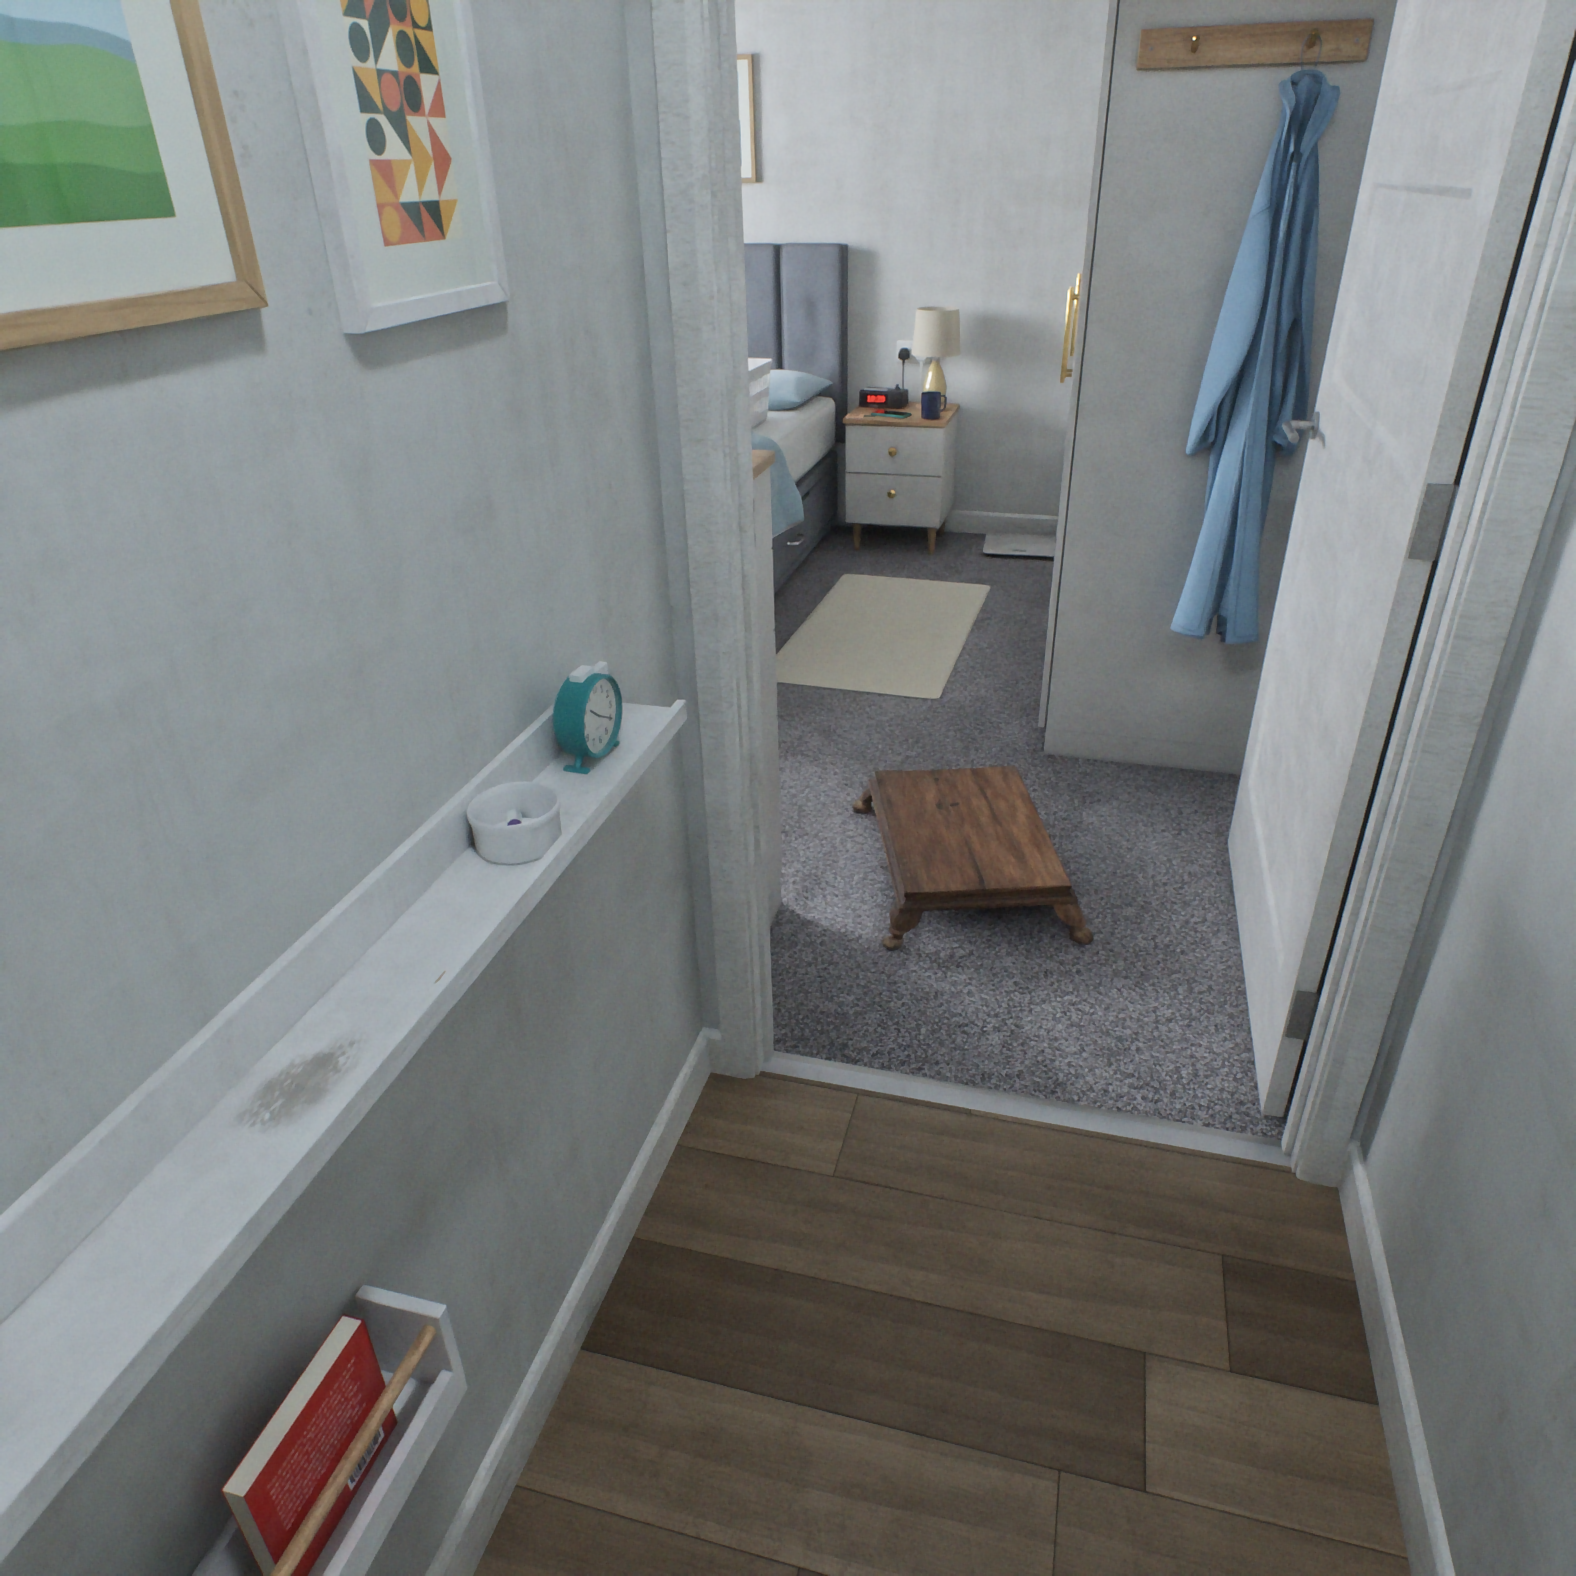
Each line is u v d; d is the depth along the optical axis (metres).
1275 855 2.112
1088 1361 1.542
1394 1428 1.414
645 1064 1.743
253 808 0.839
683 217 1.349
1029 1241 1.714
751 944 1.892
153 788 0.746
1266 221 2.294
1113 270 2.503
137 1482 0.802
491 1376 1.340
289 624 0.855
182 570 0.748
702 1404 1.498
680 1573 1.318
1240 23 2.236
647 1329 1.596
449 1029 1.154
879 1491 1.396
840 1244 1.716
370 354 0.911
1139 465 2.687
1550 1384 1.056
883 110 4.301
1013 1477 1.408
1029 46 4.081
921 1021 2.159
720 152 1.337
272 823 0.861
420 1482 1.202
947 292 4.549
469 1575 1.312
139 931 0.748
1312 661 1.978
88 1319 0.668
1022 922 2.433
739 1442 1.452
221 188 0.721
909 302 4.606
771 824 2.347
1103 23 3.991
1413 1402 1.387
